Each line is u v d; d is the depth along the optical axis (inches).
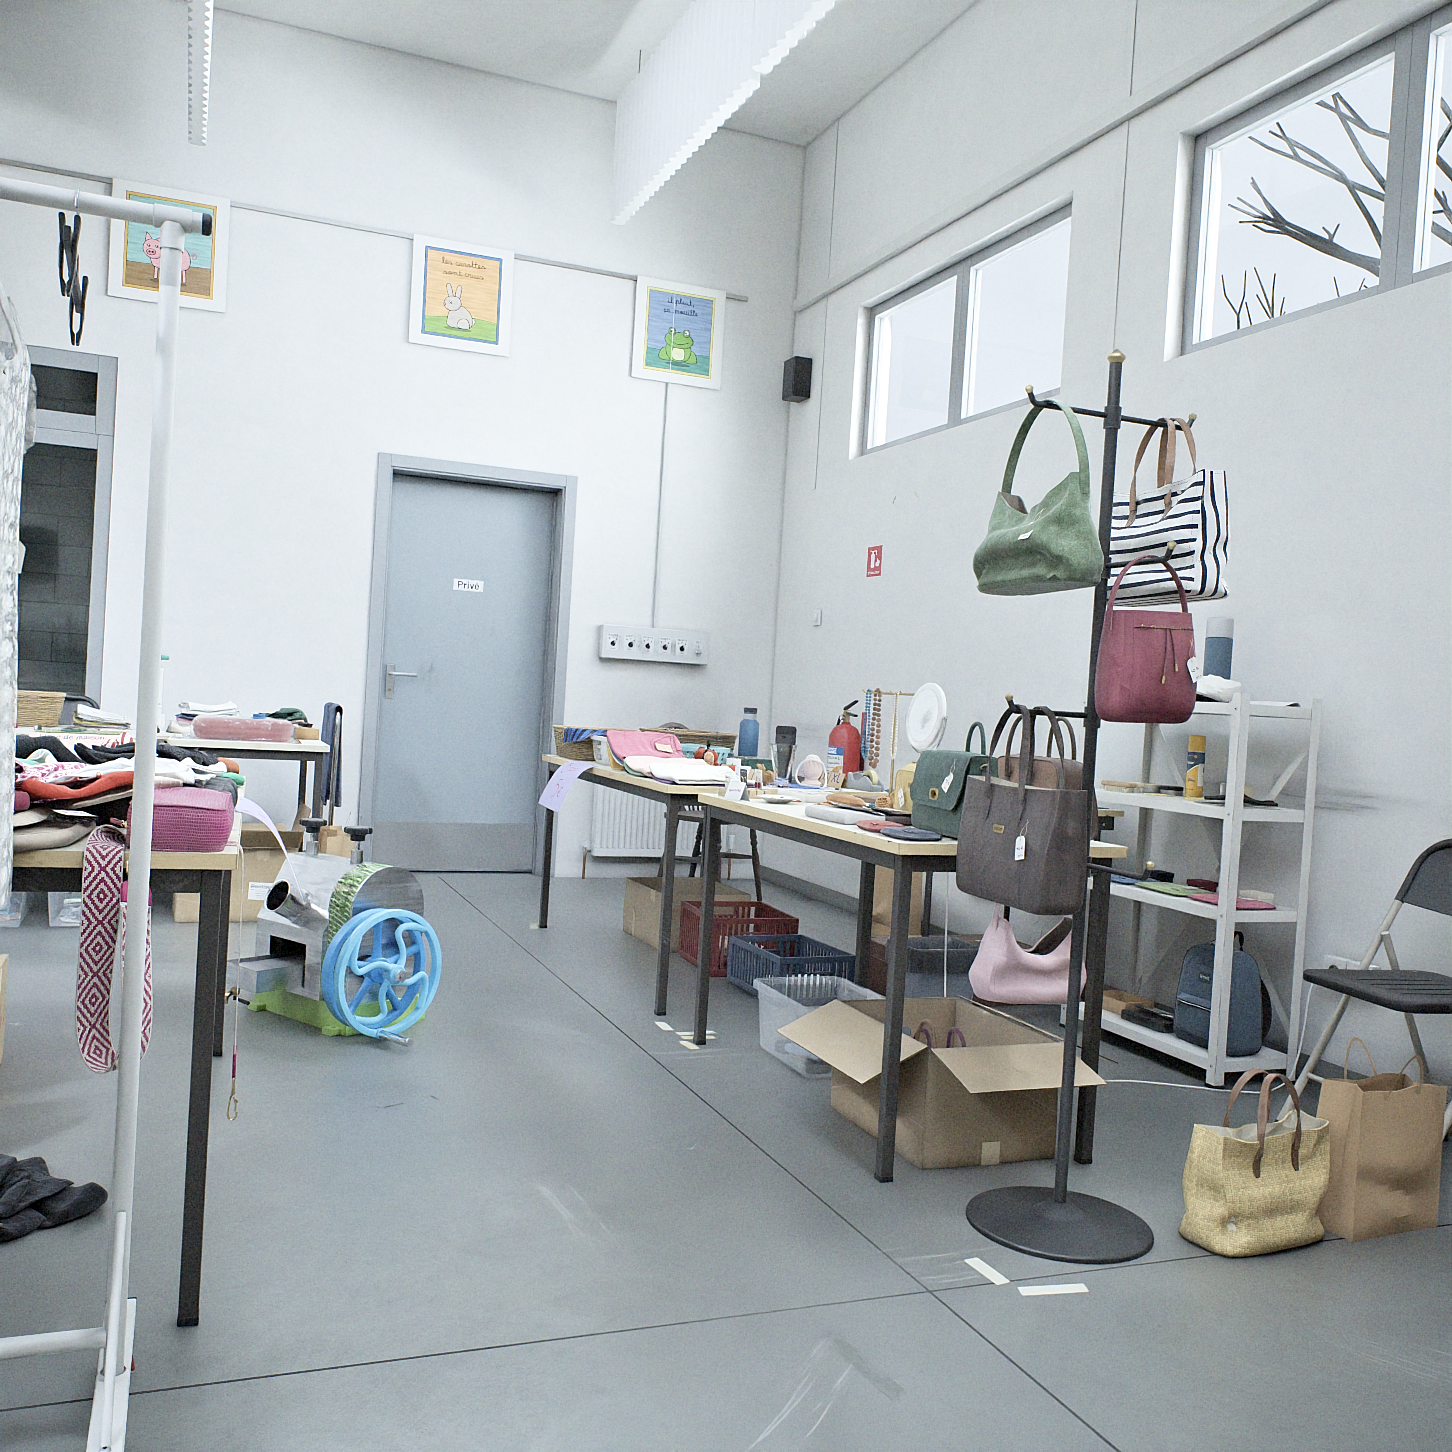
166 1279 86.98
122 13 245.89
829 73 262.74
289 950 159.30
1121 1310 91.05
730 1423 73.82
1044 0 214.20
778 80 267.01
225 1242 93.14
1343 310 154.66
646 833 287.08
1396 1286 97.86
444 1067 138.69
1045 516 97.72
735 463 295.35
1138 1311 91.05
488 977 182.64
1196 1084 149.99
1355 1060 147.95
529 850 287.73
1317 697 155.43
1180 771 176.21
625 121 260.02
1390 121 153.14
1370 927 146.96
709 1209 104.55
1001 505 105.41
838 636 271.35
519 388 276.55
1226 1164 101.39
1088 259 200.12
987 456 223.19
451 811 281.08
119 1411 64.11
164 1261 89.59
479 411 273.64
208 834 79.57
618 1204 104.43
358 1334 81.26
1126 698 96.45
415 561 276.07
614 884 278.55
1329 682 153.91
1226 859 148.02
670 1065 144.63
